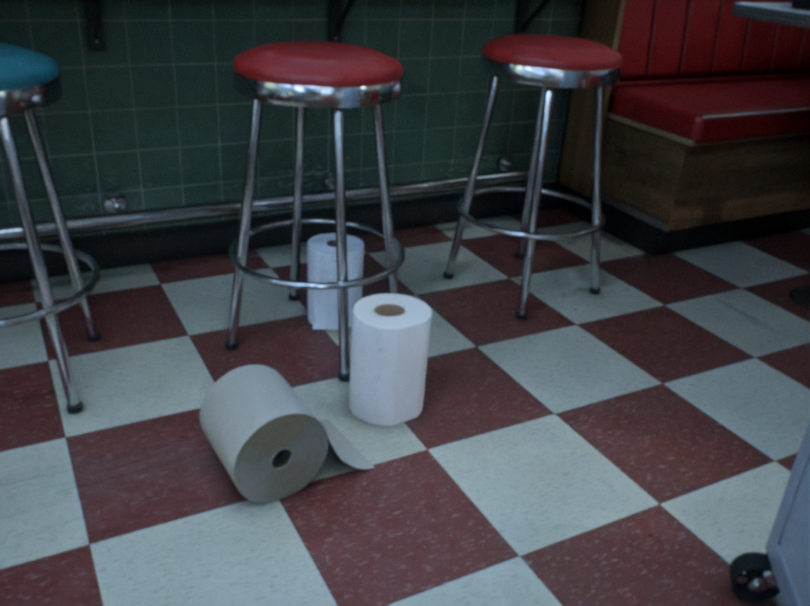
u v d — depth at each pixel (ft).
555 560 4.108
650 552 4.200
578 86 5.889
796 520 3.573
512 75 5.963
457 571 3.999
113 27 6.230
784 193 8.402
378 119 5.533
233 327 5.795
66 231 5.382
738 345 6.395
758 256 8.218
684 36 8.466
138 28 6.319
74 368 5.515
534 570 4.035
